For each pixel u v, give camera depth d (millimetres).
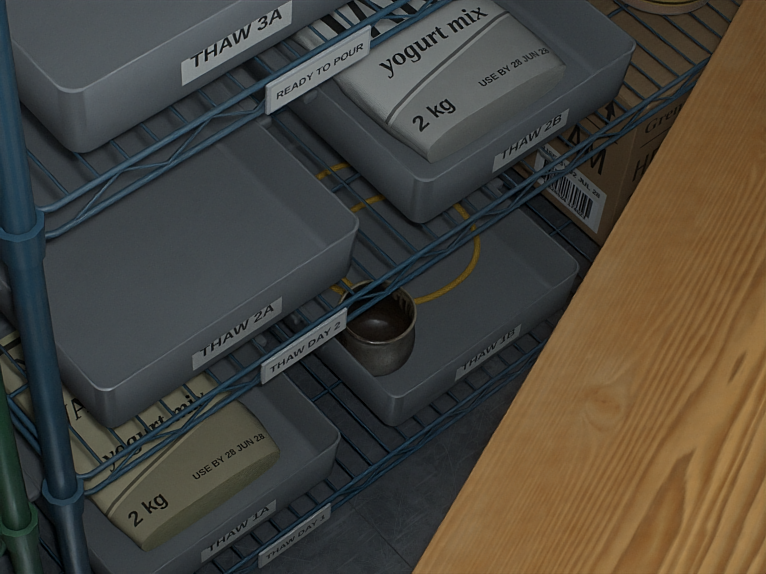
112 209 1683
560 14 1825
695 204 1169
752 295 1128
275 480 1946
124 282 1635
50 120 1235
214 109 1280
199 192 1701
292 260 1662
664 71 2001
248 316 1566
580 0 1789
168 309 1620
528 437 1056
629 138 2003
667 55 2015
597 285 1125
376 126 1764
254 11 1263
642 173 2084
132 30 1316
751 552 1020
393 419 1979
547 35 1851
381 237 2150
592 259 2376
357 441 2189
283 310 1609
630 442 1059
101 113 1219
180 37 1221
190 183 1707
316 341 1638
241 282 1643
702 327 1111
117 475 1554
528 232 2103
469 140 1750
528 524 1022
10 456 1390
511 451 1050
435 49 1760
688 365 1094
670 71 2001
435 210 1688
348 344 1984
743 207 1170
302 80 1323
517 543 1015
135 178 1706
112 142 1257
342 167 2203
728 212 1166
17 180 1160
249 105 1677
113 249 1656
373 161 1686
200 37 1238
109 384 1569
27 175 1166
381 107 1721
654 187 1175
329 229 1653
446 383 2004
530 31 1805
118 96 1219
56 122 1226
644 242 1147
